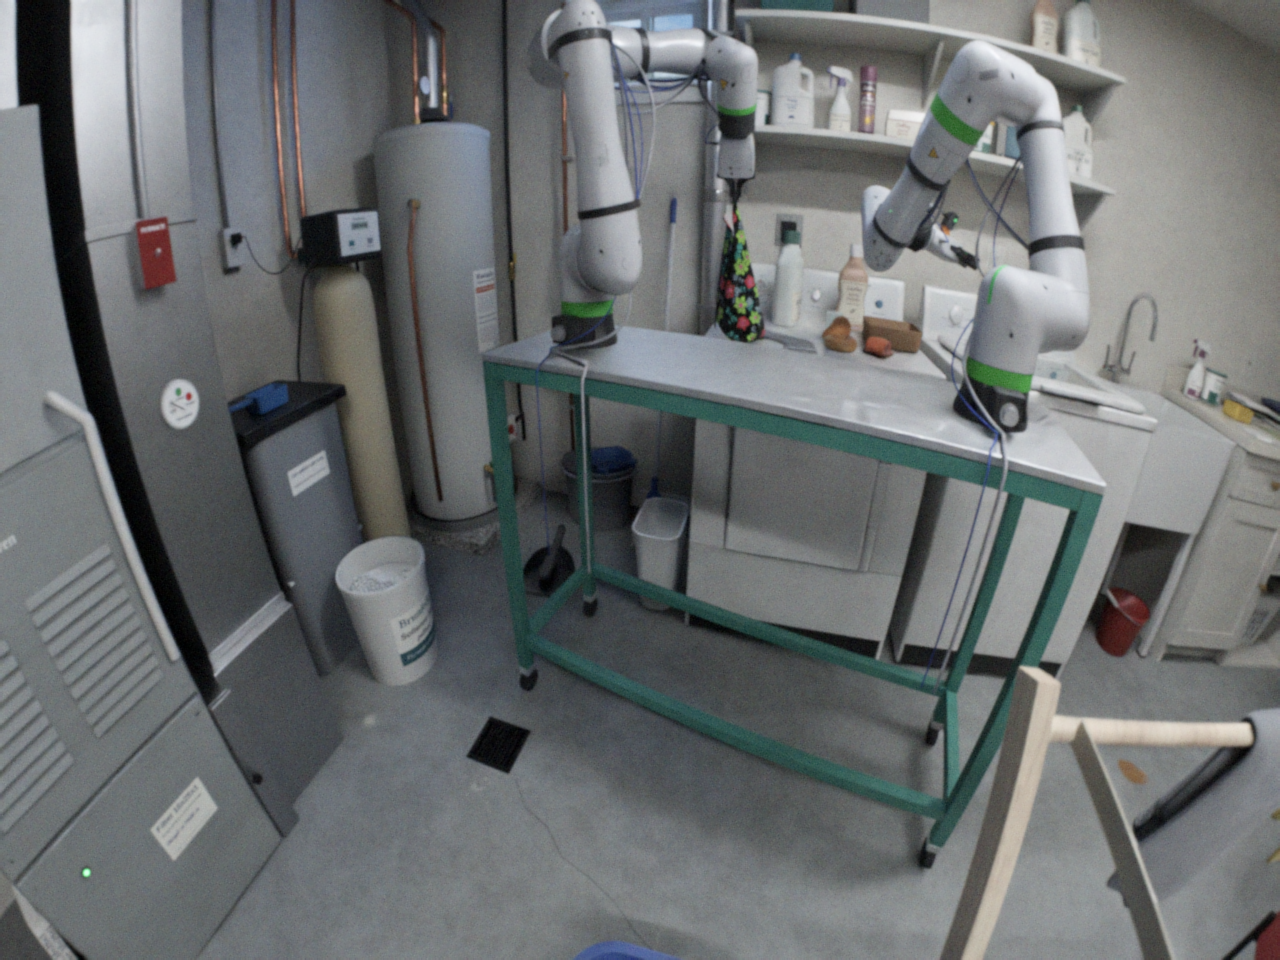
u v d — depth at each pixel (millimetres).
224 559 954
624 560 2180
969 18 1386
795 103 1536
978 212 1654
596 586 2025
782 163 1818
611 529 2383
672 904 1017
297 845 1026
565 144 1956
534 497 2611
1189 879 249
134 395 704
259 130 1320
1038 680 267
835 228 1853
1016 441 753
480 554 2171
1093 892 867
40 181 420
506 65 1904
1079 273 744
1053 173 745
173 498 814
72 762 513
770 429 877
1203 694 1290
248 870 897
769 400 872
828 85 1653
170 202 706
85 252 567
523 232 2216
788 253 1608
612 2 1854
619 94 1866
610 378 1000
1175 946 668
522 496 2516
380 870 1020
